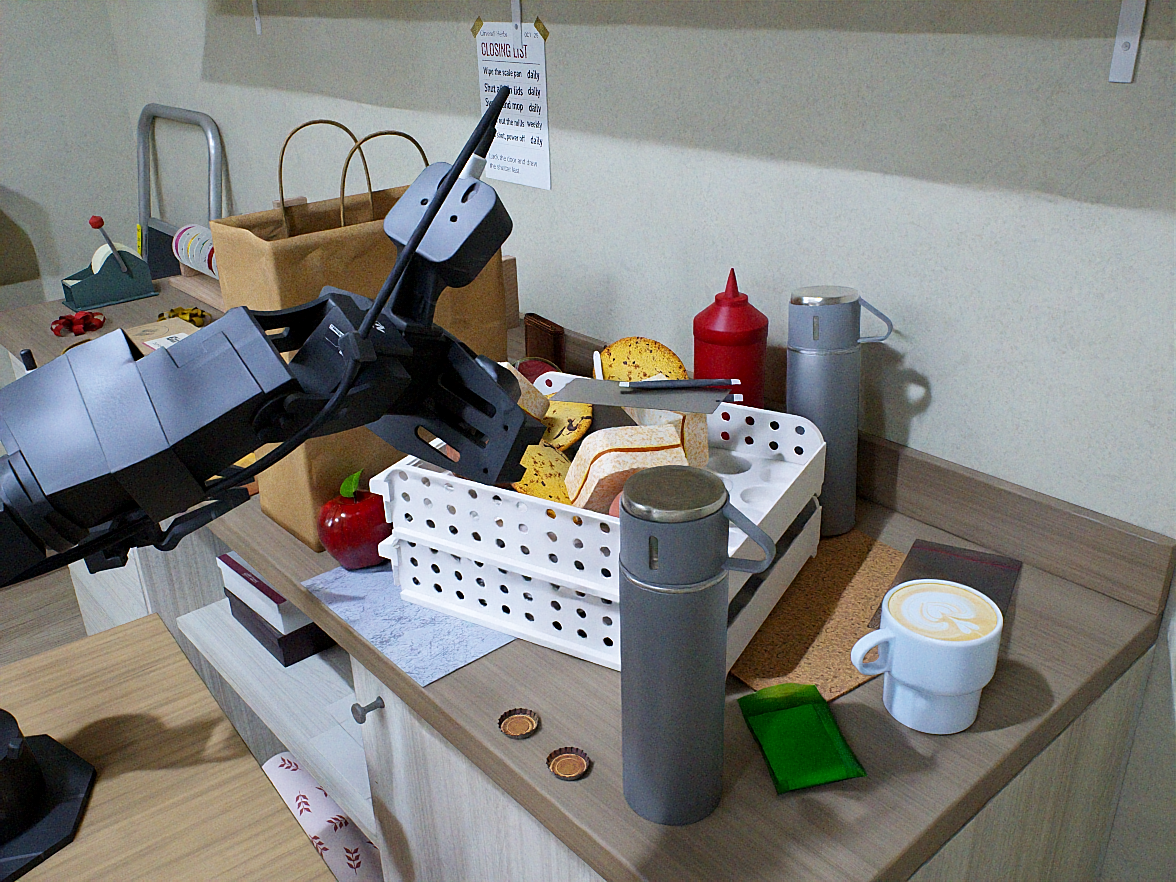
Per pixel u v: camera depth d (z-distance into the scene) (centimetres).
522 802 76.1
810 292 99.0
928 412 104.4
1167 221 82.1
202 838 89.9
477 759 79.9
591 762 75.9
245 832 90.4
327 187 187.7
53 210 250.4
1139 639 88.9
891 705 79.2
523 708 80.7
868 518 107.7
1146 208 83.0
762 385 111.4
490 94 143.0
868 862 66.8
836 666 84.8
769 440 98.6
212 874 86.2
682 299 126.5
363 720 96.5
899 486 107.4
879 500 109.9
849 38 98.7
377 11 158.5
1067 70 84.5
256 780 96.2
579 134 131.8
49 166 247.0
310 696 147.1
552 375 108.9
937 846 71.3
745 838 68.9
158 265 242.9
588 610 85.6
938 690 74.9
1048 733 80.1
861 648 75.7
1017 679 83.1
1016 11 86.2
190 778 96.7
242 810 92.8
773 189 110.9
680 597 62.3
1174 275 82.9
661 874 66.4
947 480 102.7
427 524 91.7
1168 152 80.6
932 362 102.3
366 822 124.9
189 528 80.6
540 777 74.7
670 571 61.7
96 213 257.0
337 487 103.9
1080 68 83.7
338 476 103.5
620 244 132.1
